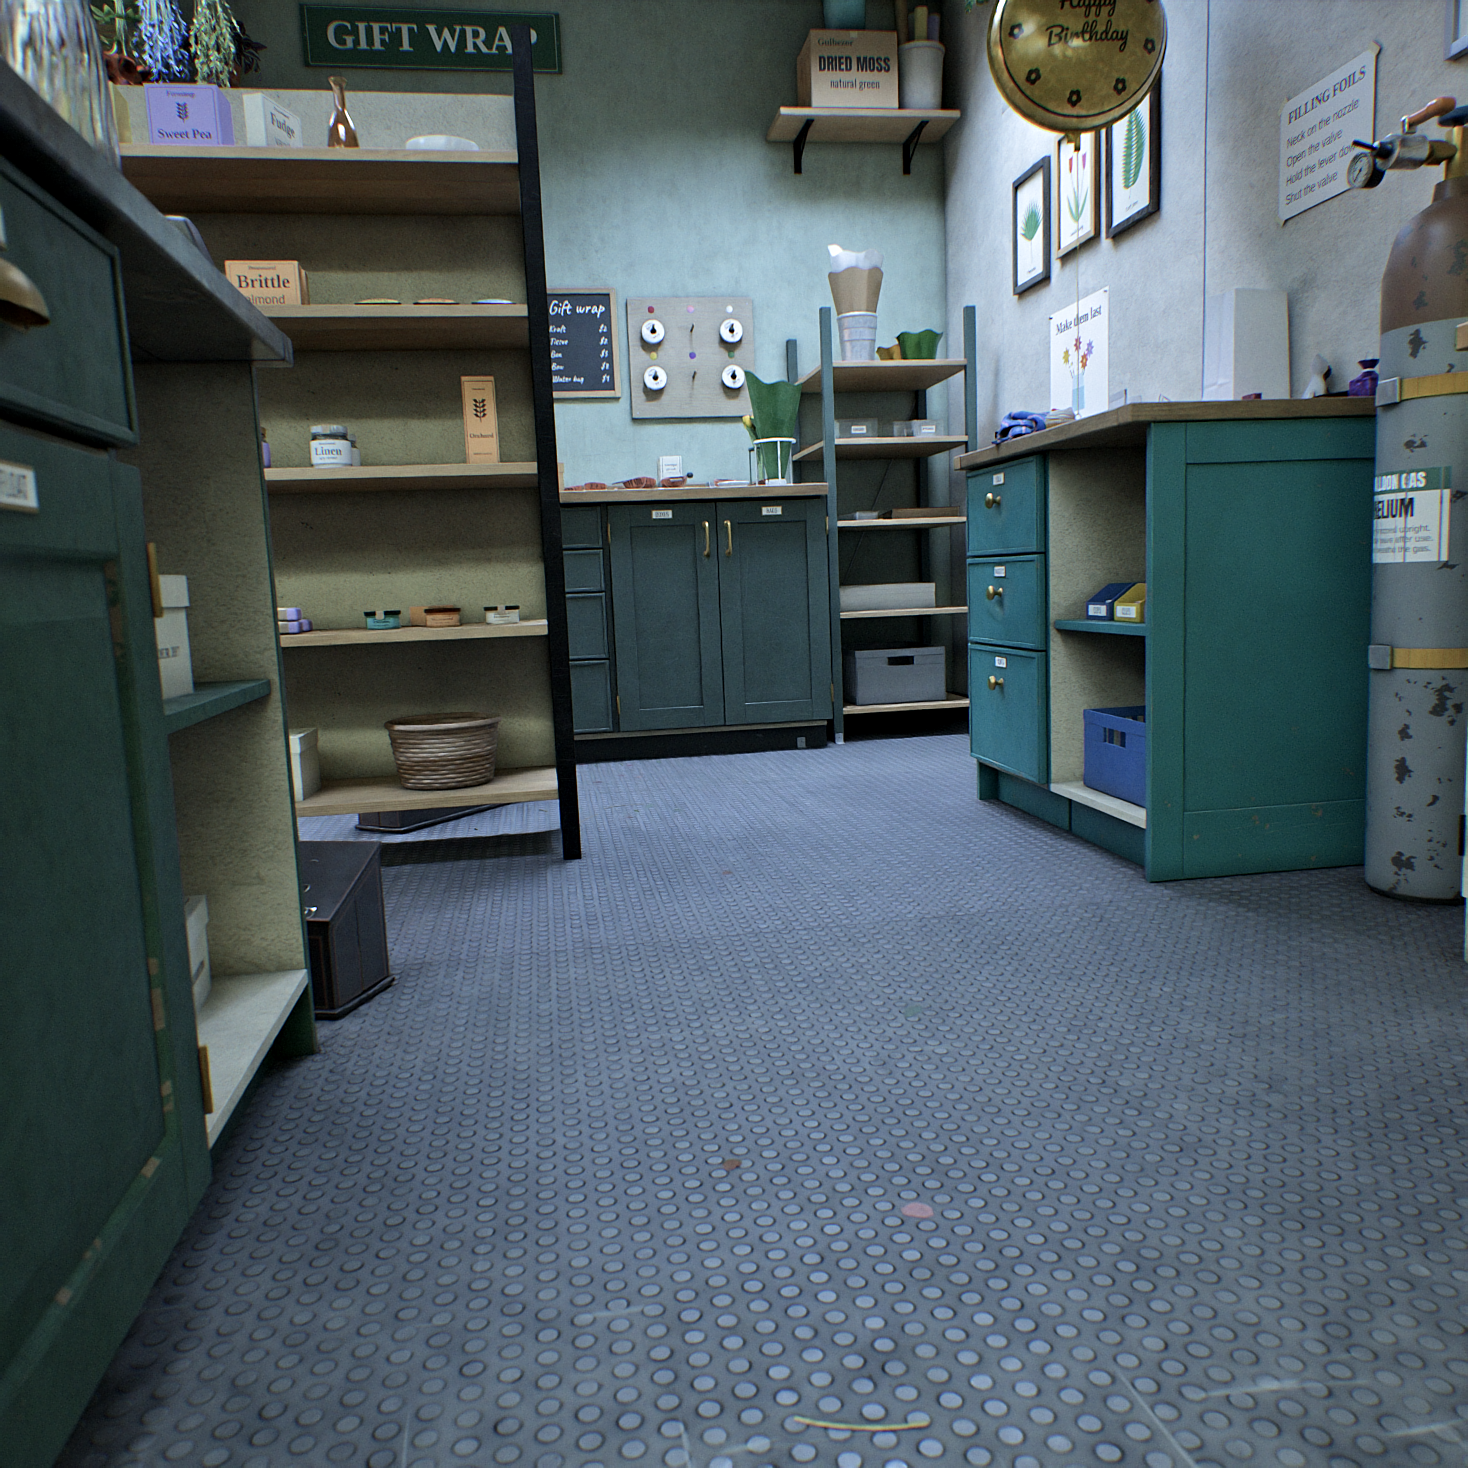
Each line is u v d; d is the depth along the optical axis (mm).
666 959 1954
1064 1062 1488
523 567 2956
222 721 1543
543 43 4453
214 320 1258
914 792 3325
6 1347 684
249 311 1306
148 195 2615
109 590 918
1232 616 2256
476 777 2738
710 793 3442
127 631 932
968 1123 1335
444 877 2573
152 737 973
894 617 4944
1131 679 2722
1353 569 2284
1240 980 1750
